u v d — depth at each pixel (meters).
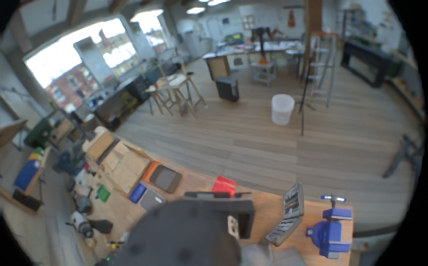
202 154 1.676
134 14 3.389
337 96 1.553
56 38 1.609
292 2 2.614
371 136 0.853
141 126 2.781
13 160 0.254
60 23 1.523
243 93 2.475
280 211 0.309
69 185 0.482
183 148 1.864
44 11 0.777
